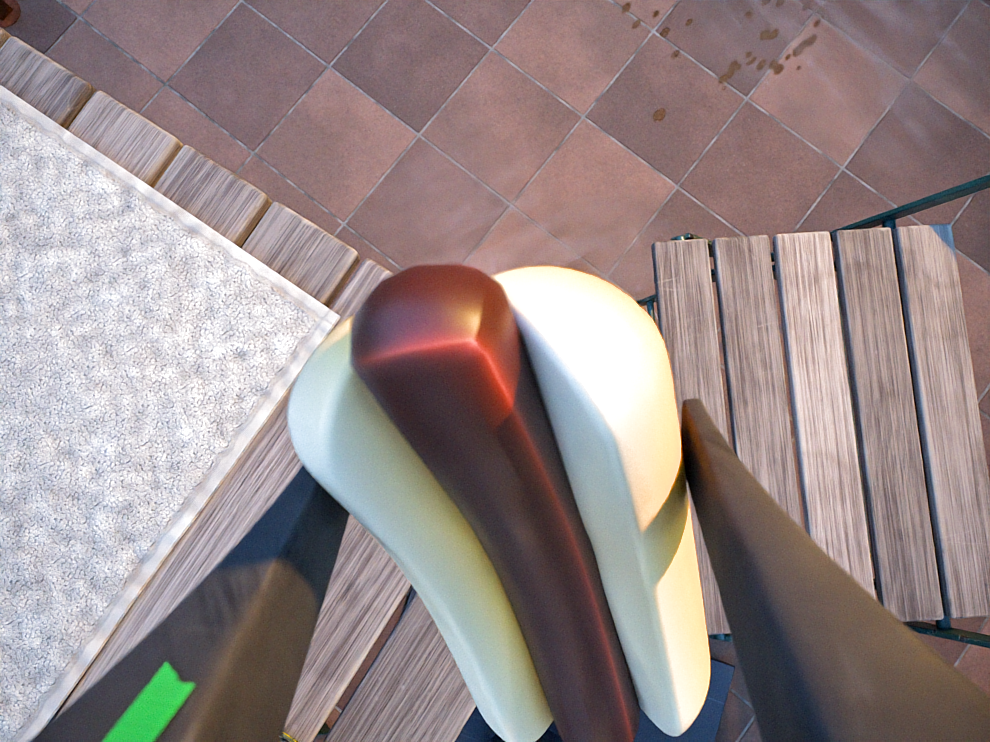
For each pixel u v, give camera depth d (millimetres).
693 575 142
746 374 612
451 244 1111
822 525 597
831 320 618
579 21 1157
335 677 336
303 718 334
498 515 114
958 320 618
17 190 361
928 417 608
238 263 356
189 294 354
